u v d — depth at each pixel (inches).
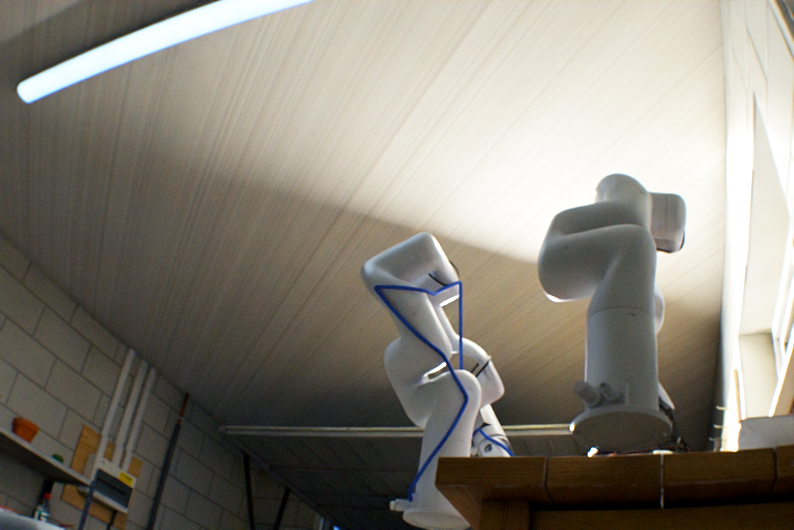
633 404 30.90
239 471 216.54
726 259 104.51
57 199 121.21
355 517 206.36
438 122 94.21
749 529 31.89
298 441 160.18
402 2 77.76
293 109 95.68
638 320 33.32
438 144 97.89
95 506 155.03
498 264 120.19
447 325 61.13
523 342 141.25
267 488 222.57
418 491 50.12
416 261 56.40
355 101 92.95
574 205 104.23
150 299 149.03
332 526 218.39
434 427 52.16
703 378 143.12
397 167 103.27
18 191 120.36
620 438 32.73
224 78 91.82
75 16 83.25
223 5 78.09
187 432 193.73
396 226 115.47
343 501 194.54
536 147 95.27
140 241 129.84
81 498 150.95
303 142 101.30
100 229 128.08
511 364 149.84
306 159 104.43
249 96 94.38
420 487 50.13
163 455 182.70
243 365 170.37
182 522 187.12
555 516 36.36
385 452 157.87
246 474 171.06
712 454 32.43
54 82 90.88
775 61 46.70
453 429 51.36
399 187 107.08
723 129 85.31
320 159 104.04
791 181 48.35
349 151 101.72
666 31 74.32
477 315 135.15
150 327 160.78
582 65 81.53
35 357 142.63
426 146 98.60
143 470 174.34
